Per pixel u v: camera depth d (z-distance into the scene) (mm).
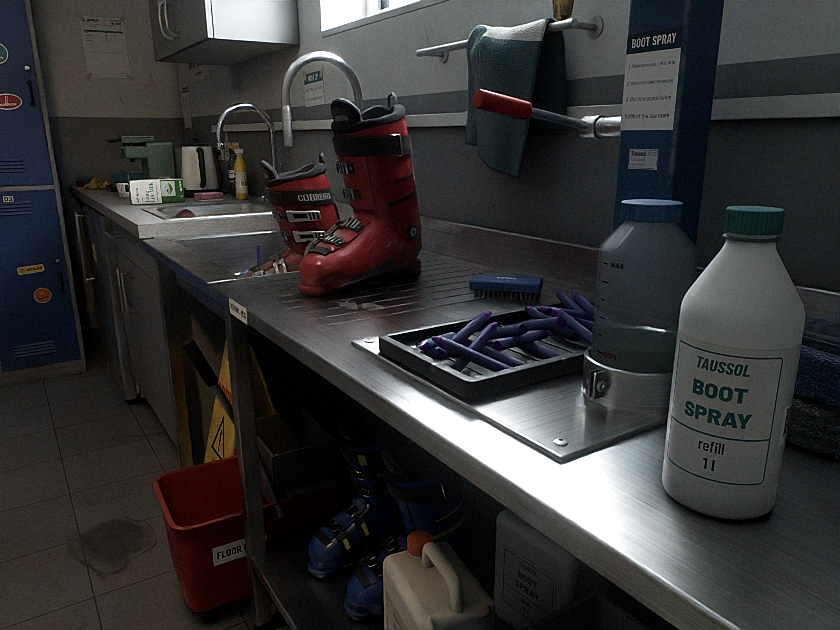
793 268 936
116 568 1788
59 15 3264
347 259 1205
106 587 1713
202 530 1479
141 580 1740
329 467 1641
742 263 467
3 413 2796
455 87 1532
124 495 2152
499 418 671
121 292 2427
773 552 464
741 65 954
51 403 2898
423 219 1673
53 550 1868
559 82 1217
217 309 1552
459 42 1383
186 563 1497
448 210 1631
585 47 1191
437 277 1367
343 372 824
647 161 922
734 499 493
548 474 572
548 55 1225
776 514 510
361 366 842
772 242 467
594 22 1161
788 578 437
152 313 2146
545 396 727
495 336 867
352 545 1392
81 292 3610
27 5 2810
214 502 1770
